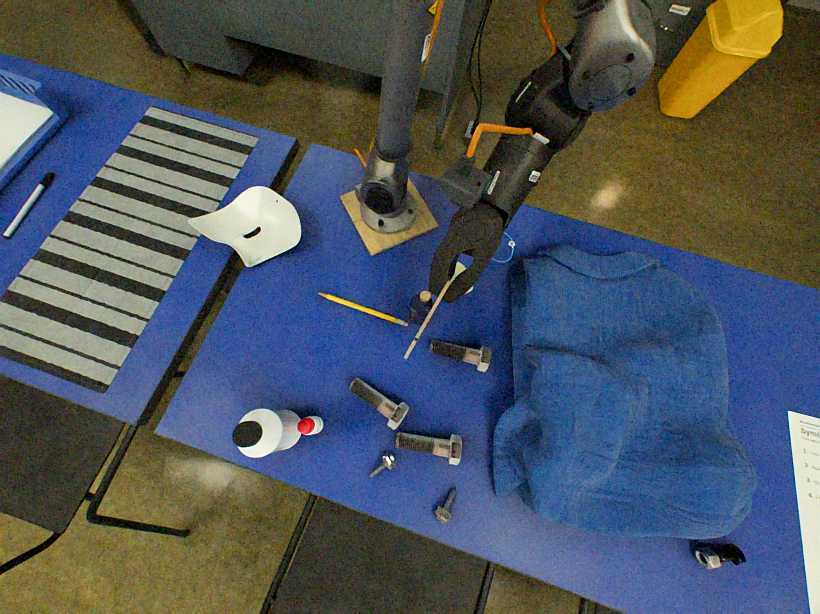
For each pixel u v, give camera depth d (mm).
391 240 588
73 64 1736
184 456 1156
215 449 481
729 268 596
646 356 480
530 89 341
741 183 1590
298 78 1741
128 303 548
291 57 1789
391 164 460
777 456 496
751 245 1482
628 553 452
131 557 1059
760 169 1620
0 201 605
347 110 1679
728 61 1434
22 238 582
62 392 502
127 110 680
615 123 1693
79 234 586
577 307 541
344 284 568
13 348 520
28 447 752
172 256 577
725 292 580
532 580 1065
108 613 1013
